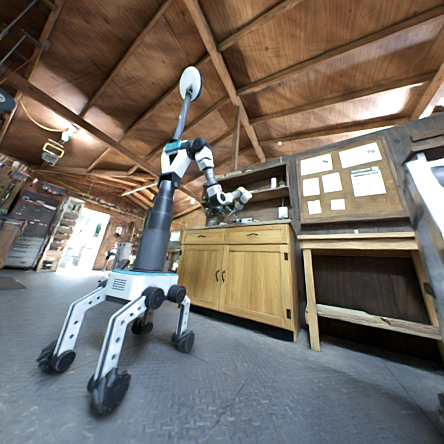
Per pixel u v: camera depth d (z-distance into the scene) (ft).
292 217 5.480
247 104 9.801
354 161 5.041
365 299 3.935
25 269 11.548
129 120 9.985
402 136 4.626
